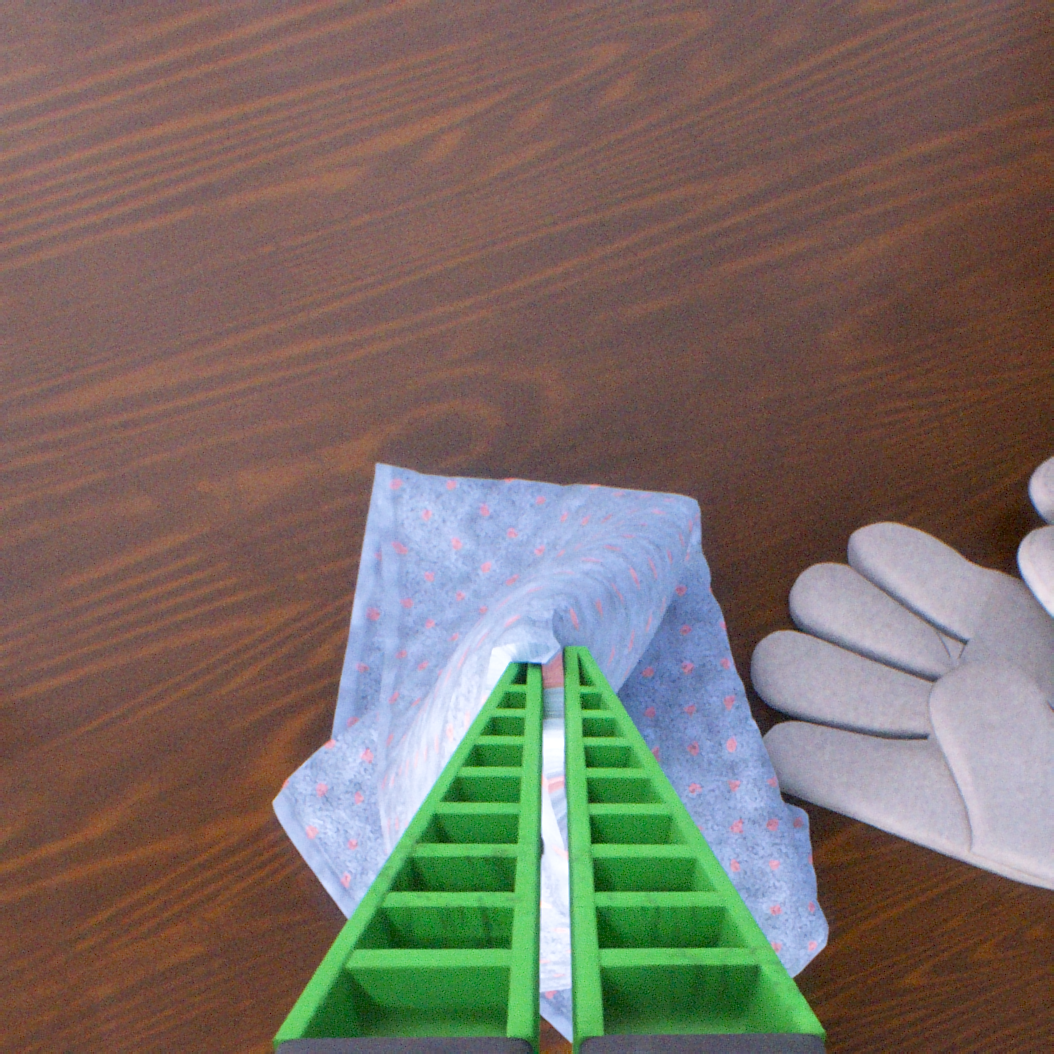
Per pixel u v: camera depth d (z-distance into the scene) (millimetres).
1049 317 380
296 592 351
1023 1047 398
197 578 346
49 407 336
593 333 358
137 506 342
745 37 359
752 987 78
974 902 391
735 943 82
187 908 353
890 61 366
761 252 364
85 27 331
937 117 369
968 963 392
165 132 336
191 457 343
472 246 351
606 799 106
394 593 348
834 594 361
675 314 362
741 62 359
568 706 121
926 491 378
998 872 386
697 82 357
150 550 343
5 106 329
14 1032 348
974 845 370
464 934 84
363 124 344
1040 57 373
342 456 350
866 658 368
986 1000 394
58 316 335
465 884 92
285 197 342
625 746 112
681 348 363
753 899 358
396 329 349
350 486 351
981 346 377
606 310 358
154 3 333
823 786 365
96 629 343
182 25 334
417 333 350
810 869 373
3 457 336
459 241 350
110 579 342
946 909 390
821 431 371
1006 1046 397
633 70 354
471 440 355
